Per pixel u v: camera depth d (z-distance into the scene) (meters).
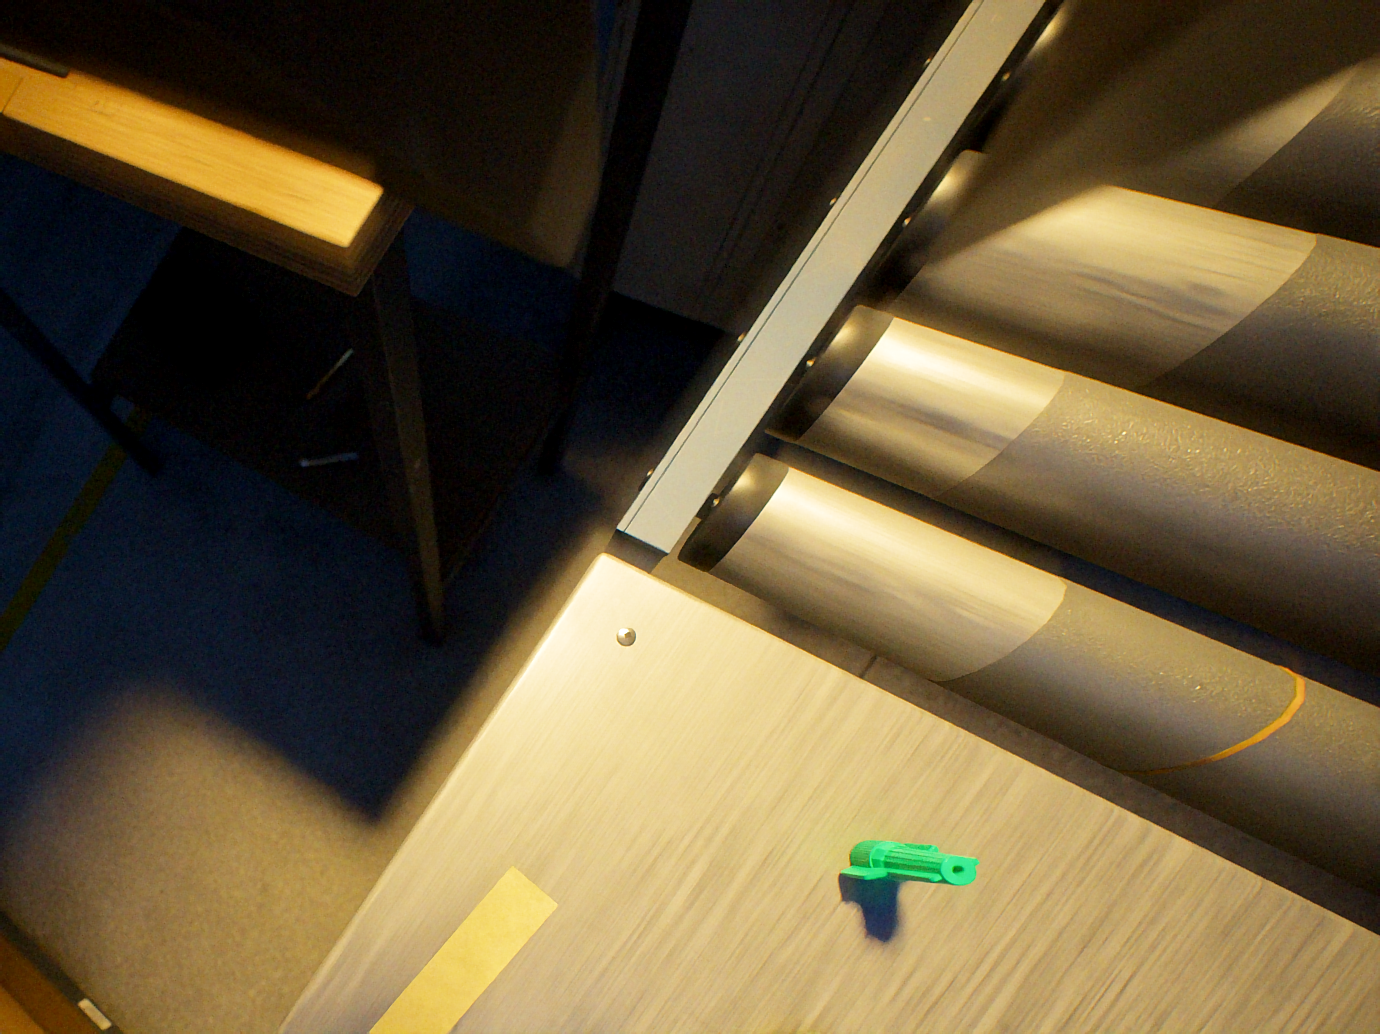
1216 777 0.170
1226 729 0.163
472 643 1.098
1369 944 0.148
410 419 0.469
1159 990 0.157
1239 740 0.162
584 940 0.194
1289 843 0.173
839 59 0.610
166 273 0.993
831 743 0.183
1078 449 0.180
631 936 0.191
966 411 0.190
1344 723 0.155
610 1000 0.190
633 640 0.201
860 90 0.619
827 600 0.202
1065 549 0.204
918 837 0.175
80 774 1.281
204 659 1.239
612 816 0.197
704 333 1.063
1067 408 0.179
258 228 0.299
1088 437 0.178
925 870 0.151
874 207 0.208
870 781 0.179
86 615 1.331
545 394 0.859
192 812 1.200
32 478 1.425
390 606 1.149
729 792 0.189
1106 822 0.164
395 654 1.134
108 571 1.332
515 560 1.098
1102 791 0.839
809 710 0.186
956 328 0.220
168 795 1.219
